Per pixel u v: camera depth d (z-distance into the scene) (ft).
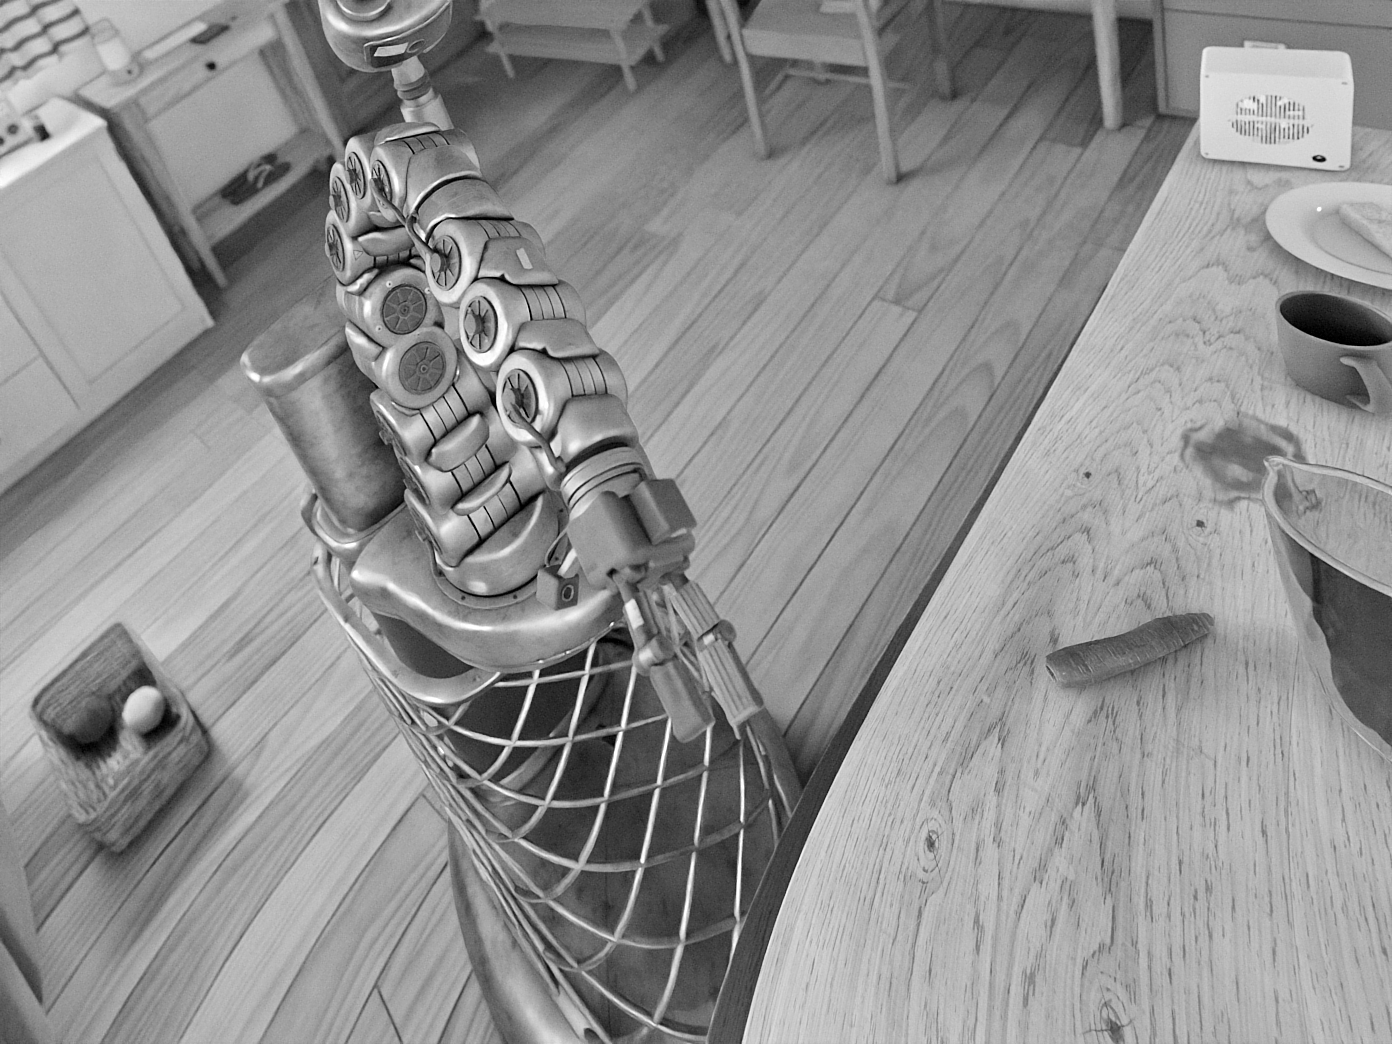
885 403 7.228
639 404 7.972
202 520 8.449
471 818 4.312
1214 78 4.734
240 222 12.352
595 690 5.440
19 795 6.834
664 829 4.839
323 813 6.045
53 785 6.801
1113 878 2.978
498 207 2.984
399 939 5.422
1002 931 2.943
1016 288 7.700
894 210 8.879
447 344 3.698
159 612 7.757
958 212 8.598
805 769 5.416
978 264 8.035
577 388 2.501
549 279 2.757
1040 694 3.283
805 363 7.778
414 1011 5.205
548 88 12.731
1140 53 9.543
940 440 6.822
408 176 3.109
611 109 11.813
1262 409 3.837
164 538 8.411
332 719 6.542
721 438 7.448
